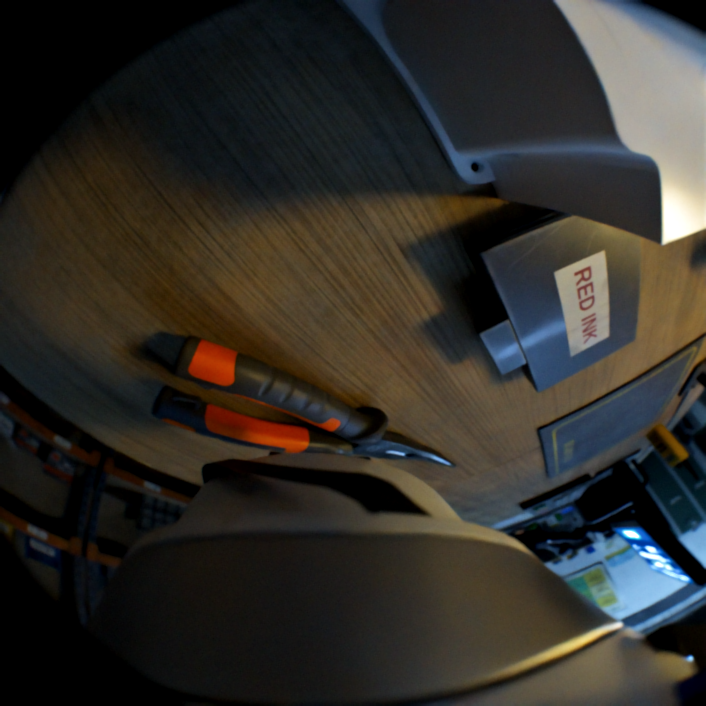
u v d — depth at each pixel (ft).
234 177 0.201
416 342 0.466
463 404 0.641
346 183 0.254
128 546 1.953
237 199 0.222
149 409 0.381
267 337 0.374
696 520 4.732
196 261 0.255
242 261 0.281
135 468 3.188
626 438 1.498
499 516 2.342
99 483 1.639
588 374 0.717
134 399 0.352
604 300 0.425
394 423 0.623
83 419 0.317
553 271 0.355
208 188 0.197
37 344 0.167
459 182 0.286
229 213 0.231
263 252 0.284
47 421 1.433
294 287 0.333
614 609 4.597
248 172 0.203
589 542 6.820
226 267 0.278
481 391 0.622
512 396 0.677
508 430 0.820
